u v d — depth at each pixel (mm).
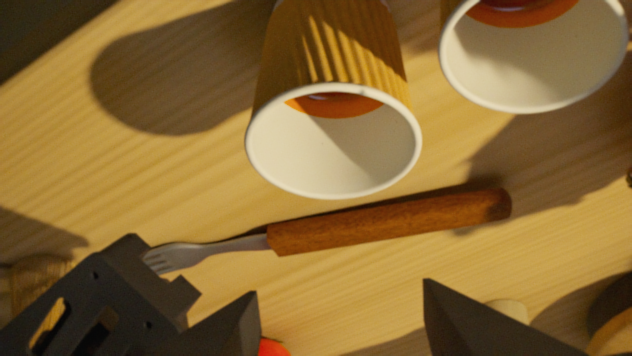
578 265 520
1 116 424
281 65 334
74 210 481
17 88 410
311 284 534
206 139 437
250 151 343
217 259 515
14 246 507
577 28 329
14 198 473
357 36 338
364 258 514
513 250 508
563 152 444
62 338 333
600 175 457
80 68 401
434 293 188
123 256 325
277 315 561
